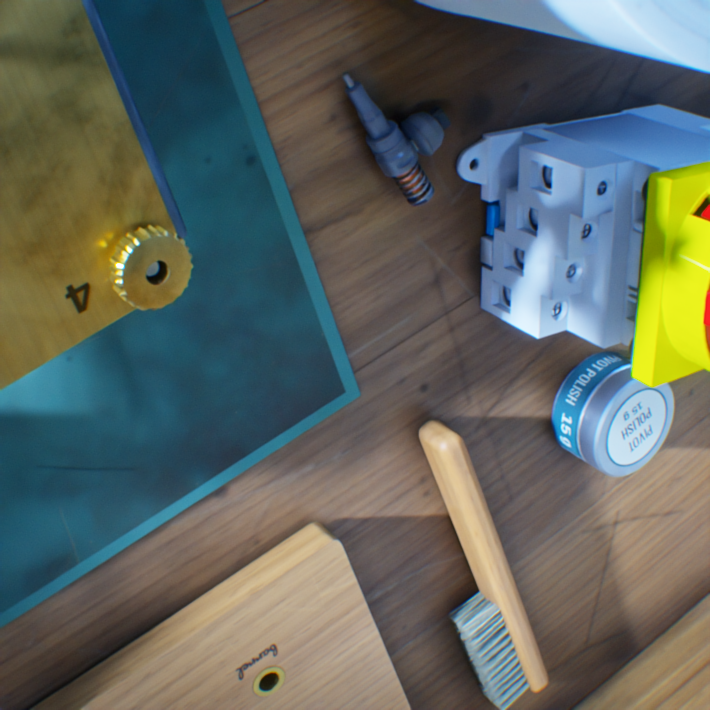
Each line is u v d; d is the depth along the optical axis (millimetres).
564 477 453
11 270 186
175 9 292
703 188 321
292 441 370
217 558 371
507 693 462
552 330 371
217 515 364
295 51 318
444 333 389
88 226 191
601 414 411
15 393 308
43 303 192
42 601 339
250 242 332
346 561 381
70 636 350
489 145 364
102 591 350
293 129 328
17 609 333
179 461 346
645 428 427
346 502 393
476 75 356
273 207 332
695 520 518
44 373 311
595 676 522
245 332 342
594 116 390
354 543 402
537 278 361
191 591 370
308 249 344
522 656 455
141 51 292
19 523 323
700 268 313
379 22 330
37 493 323
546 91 374
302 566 371
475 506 402
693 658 520
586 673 516
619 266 351
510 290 382
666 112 392
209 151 314
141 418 333
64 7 175
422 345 385
